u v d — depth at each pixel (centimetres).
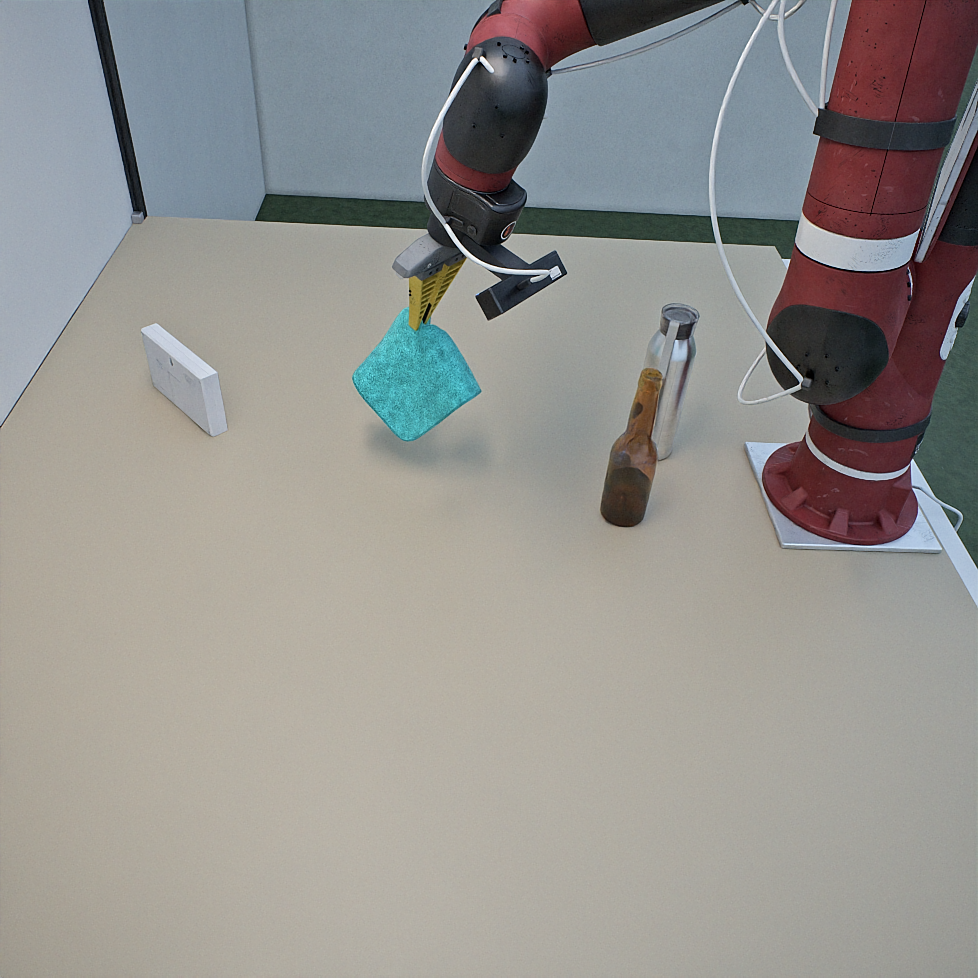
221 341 144.7
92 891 78.1
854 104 74.1
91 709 91.8
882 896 82.0
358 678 96.7
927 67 70.6
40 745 88.4
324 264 166.2
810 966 77.0
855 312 83.6
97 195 156.5
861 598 110.1
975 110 81.9
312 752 89.6
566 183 353.5
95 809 83.8
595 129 339.6
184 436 125.9
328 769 88.3
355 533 113.4
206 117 266.3
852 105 74.3
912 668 102.3
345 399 134.8
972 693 100.1
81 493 115.9
